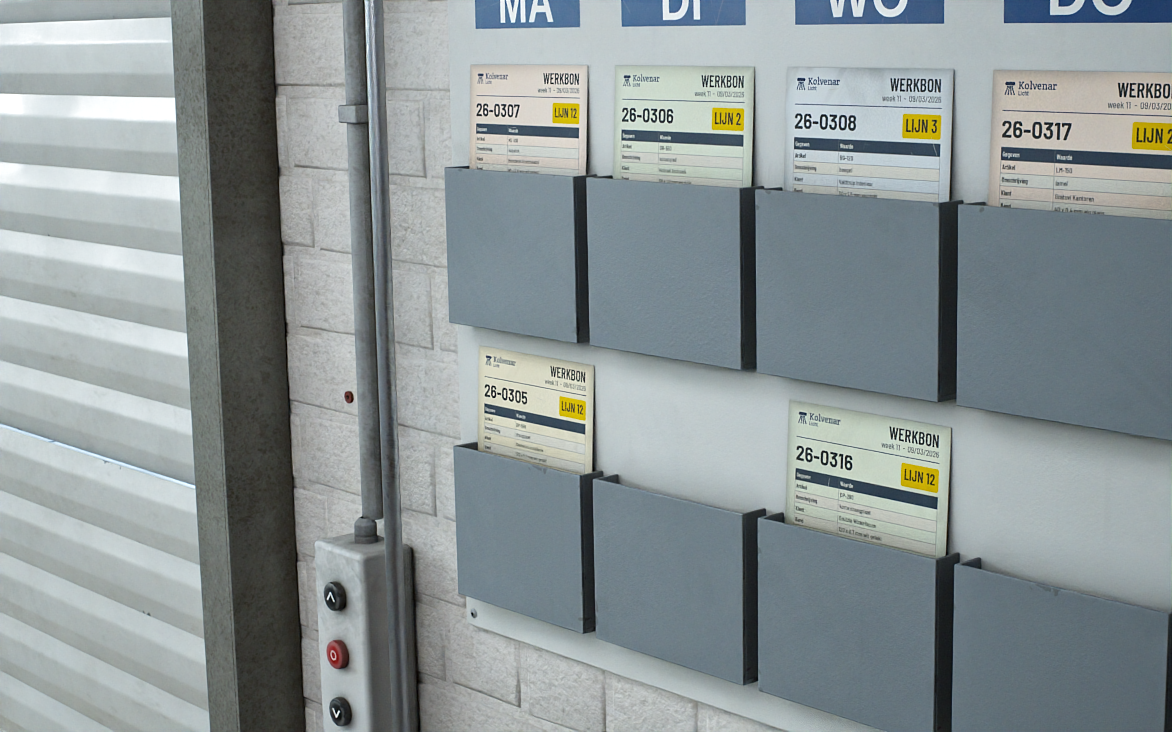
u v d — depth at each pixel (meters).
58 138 2.214
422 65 1.759
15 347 2.364
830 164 1.400
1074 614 1.263
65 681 2.354
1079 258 1.227
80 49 2.150
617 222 1.542
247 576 1.981
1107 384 1.223
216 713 2.027
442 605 1.844
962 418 1.344
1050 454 1.293
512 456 1.709
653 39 1.523
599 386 1.620
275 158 1.948
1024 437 1.307
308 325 1.949
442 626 1.846
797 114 1.419
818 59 1.401
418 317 1.812
